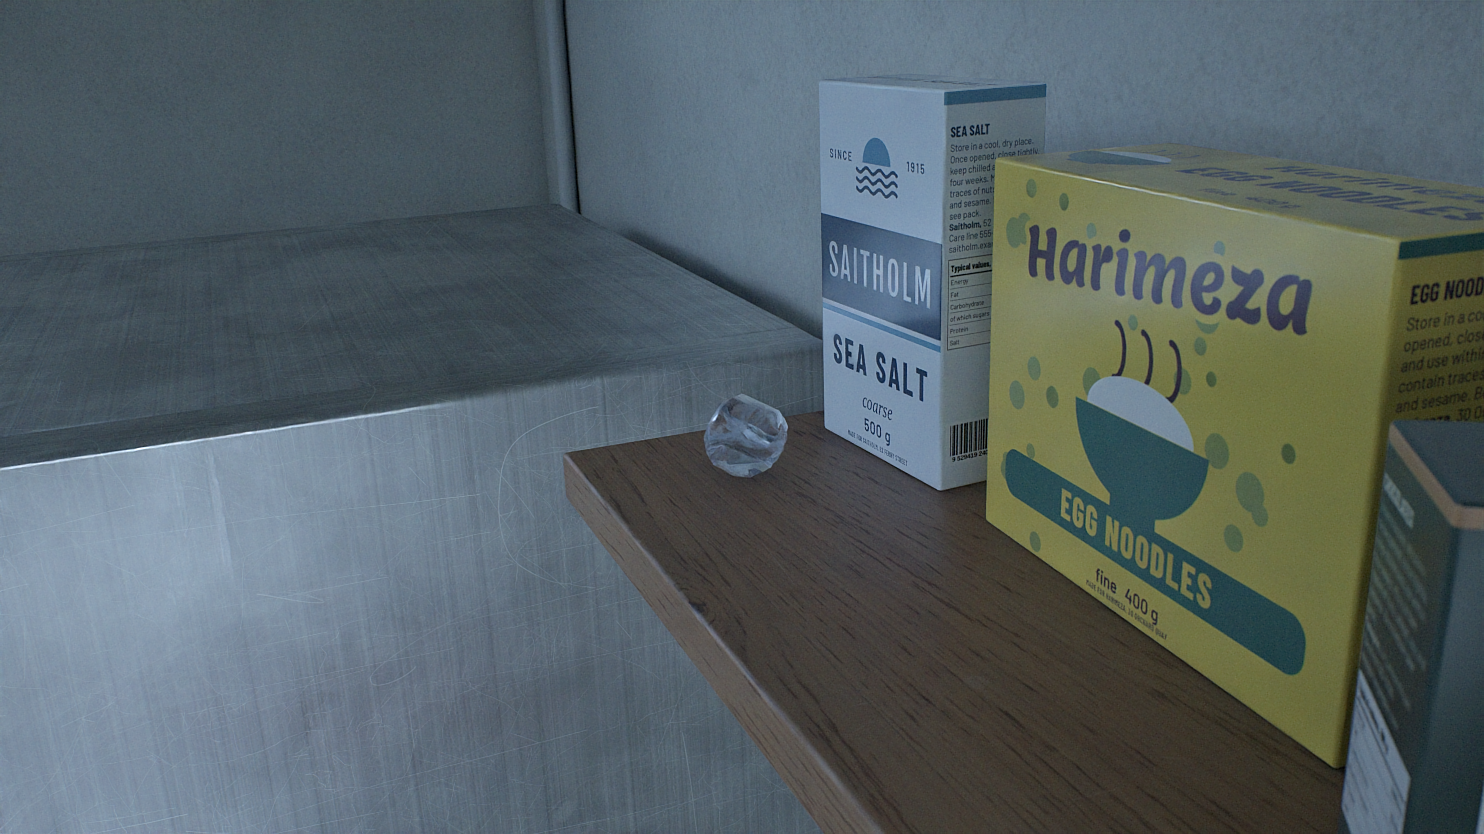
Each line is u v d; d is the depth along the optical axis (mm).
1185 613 356
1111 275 367
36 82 1304
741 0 904
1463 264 275
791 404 712
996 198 422
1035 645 373
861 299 517
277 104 1395
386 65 1426
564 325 764
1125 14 532
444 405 637
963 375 479
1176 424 348
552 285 874
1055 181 388
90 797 624
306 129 1413
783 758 345
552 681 703
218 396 648
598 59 1256
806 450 539
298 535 627
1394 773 209
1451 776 197
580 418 666
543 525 675
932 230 463
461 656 678
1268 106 468
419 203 1482
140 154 1358
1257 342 313
